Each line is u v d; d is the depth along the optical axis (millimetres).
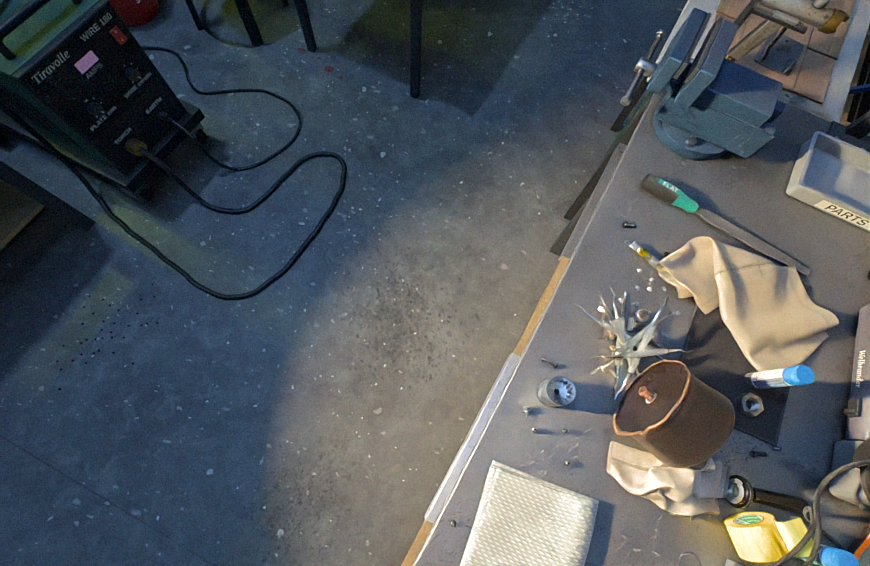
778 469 615
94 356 1425
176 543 1275
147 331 1460
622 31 2009
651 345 661
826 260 725
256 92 1784
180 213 1599
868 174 781
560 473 597
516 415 618
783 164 781
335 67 1847
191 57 1822
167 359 1436
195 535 1284
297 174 1676
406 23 1947
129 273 1518
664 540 578
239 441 1371
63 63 1084
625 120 1848
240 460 1354
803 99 976
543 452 605
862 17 1071
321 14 1935
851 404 619
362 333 1500
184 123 1491
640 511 588
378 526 1320
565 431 604
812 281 711
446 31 1945
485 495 580
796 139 801
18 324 1443
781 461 619
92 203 1592
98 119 1235
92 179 1622
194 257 1550
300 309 1514
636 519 584
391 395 1442
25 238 1536
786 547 537
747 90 680
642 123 791
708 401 521
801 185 727
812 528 523
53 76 1079
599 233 715
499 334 1527
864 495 559
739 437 626
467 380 1472
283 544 1290
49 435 1344
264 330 1484
